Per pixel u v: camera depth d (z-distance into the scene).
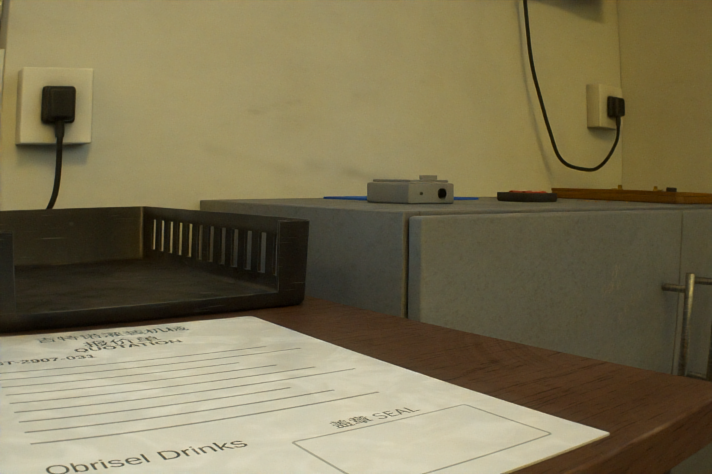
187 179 0.901
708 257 0.910
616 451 0.246
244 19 0.929
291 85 0.980
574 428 0.268
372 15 1.053
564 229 0.698
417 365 0.377
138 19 0.842
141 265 0.769
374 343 0.429
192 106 0.897
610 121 1.380
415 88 1.112
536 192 0.922
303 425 0.278
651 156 1.409
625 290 0.776
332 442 0.259
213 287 0.618
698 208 0.923
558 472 0.228
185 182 0.900
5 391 0.301
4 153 0.759
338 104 1.029
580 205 0.815
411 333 0.458
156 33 0.858
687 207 0.901
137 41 0.844
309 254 0.711
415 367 0.373
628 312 0.784
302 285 0.557
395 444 0.257
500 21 1.219
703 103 1.297
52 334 0.426
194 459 0.238
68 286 0.607
